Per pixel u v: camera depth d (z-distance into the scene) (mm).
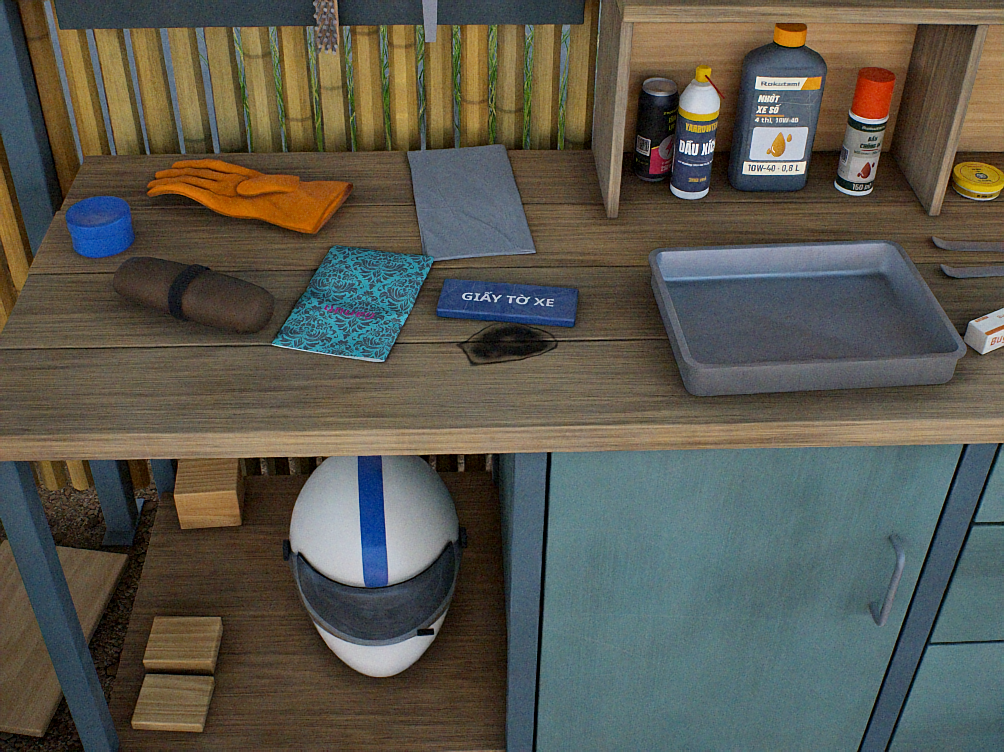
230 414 1309
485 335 1426
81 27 1654
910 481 1405
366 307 1466
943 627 1579
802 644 1587
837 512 1432
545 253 1568
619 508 1412
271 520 2075
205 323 1415
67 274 1517
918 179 1690
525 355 1398
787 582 1508
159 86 1804
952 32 1560
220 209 1611
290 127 1854
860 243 1511
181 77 1793
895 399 1344
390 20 1669
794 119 1627
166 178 1670
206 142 1868
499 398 1337
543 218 1636
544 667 1593
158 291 1419
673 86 1652
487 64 1812
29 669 2030
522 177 1723
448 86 1827
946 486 1413
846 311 1470
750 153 1659
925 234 1619
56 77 1796
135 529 2309
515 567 1468
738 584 1506
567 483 1383
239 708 1771
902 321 1456
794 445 1331
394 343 1417
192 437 1287
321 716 1763
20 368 1367
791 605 1536
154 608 1917
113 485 2230
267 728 1745
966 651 1614
